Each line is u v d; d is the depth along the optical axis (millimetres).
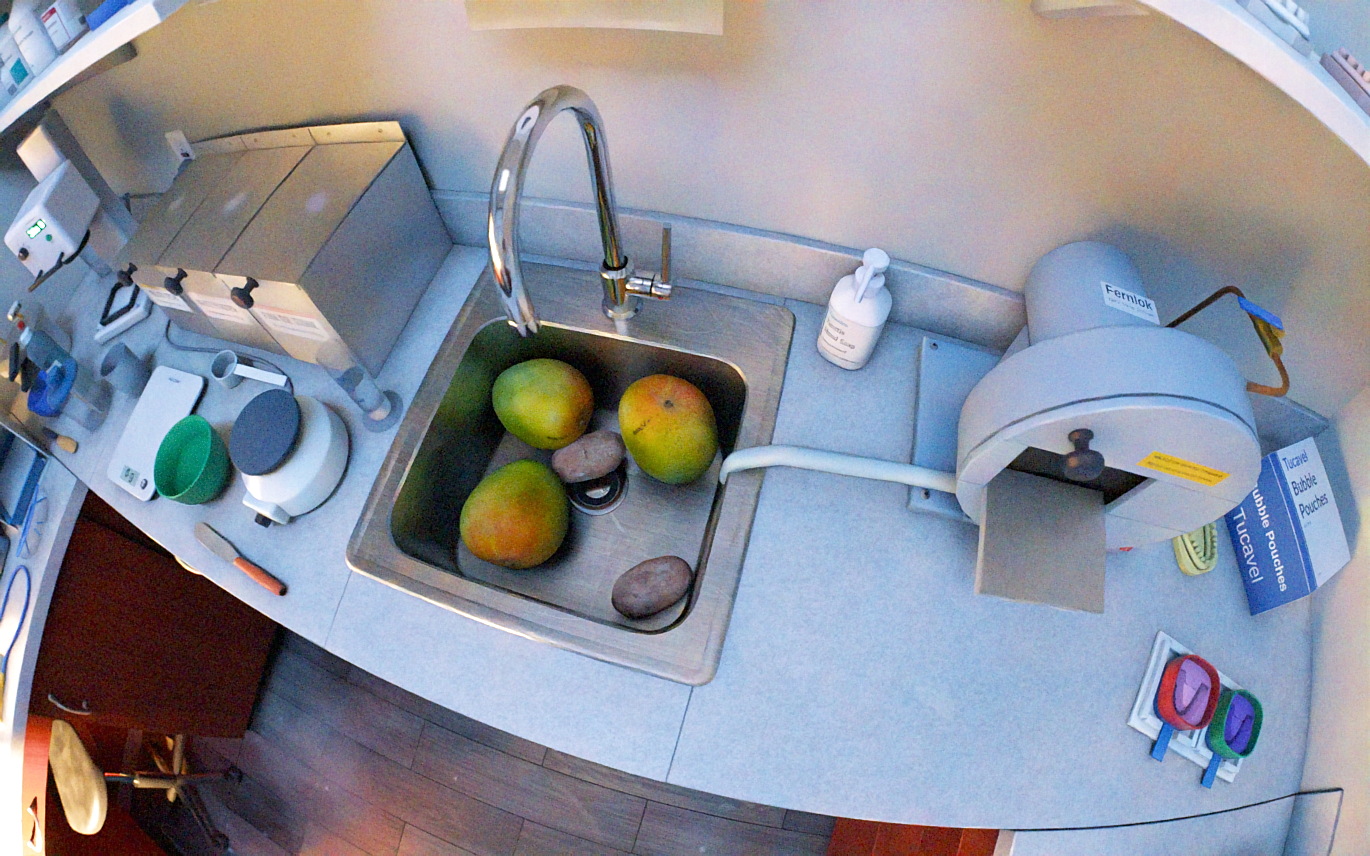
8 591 522
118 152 728
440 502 712
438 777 1214
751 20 425
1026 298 536
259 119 635
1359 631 346
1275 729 401
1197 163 361
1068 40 333
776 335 701
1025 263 569
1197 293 487
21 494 583
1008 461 412
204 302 631
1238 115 293
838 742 488
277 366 715
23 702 450
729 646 538
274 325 631
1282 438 581
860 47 419
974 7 346
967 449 444
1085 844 399
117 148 717
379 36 498
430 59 524
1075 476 342
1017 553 429
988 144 460
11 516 580
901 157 510
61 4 252
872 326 594
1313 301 389
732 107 517
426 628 549
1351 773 249
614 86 525
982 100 421
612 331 711
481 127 608
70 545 634
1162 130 356
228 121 642
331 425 611
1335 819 230
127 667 763
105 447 664
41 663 528
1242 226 383
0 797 318
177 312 702
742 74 480
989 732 477
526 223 725
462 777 1217
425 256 737
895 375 673
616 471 810
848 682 515
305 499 583
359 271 611
